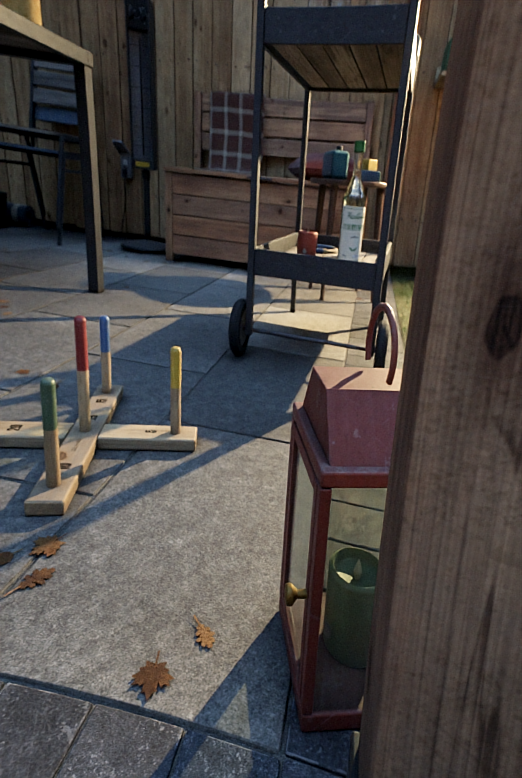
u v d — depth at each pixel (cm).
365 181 232.9
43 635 60.4
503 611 24.5
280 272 147.5
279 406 124.7
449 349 22.0
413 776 27.9
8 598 65.0
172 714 52.8
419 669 26.3
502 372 21.8
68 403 116.5
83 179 205.1
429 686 26.4
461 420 22.6
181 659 58.3
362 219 148.8
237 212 296.2
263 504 86.4
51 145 375.8
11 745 49.9
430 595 25.1
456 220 20.7
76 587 67.0
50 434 79.4
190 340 168.0
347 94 323.3
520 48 19.0
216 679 56.4
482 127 19.8
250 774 48.4
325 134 325.6
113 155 367.0
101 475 90.7
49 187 384.1
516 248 20.5
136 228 376.5
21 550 72.5
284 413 121.1
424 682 26.4
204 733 51.7
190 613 64.2
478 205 20.4
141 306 203.3
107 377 115.8
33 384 124.6
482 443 22.7
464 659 25.6
